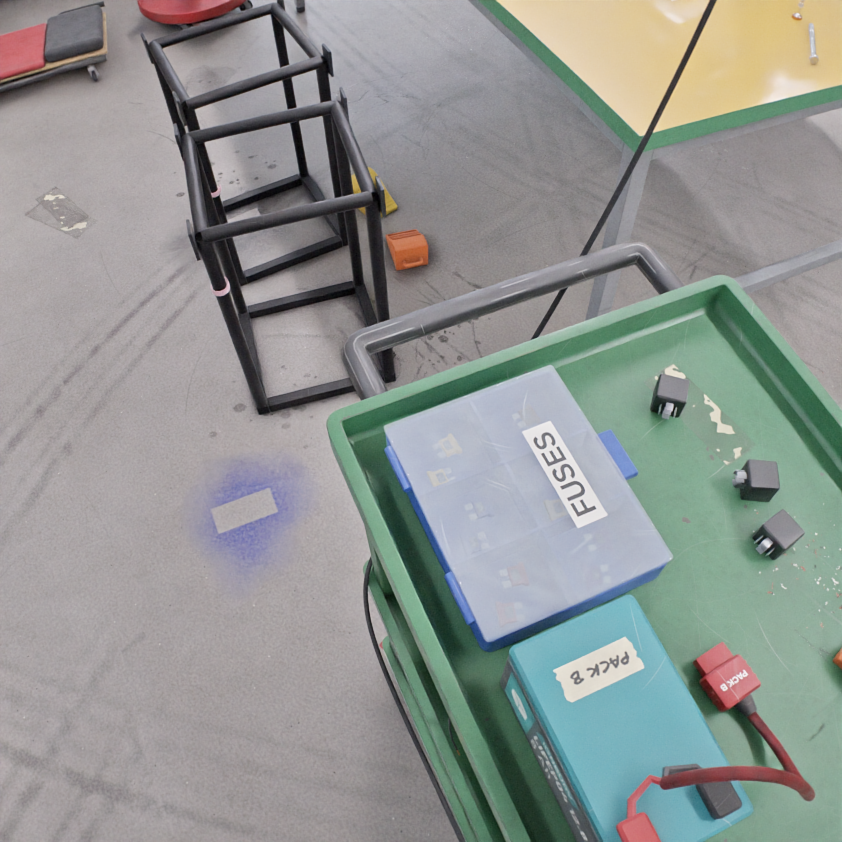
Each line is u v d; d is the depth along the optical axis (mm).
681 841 394
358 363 662
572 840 478
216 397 1679
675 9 1205
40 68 2319
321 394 1649
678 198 1976
